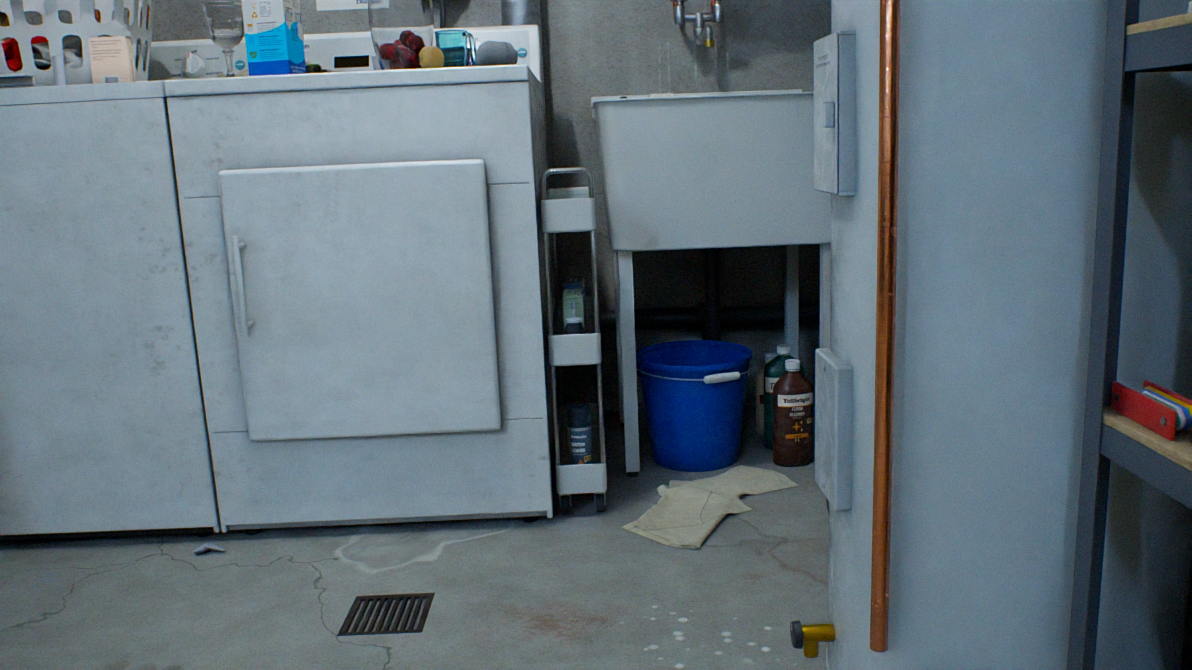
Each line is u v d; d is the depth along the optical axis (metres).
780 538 1.835
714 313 2.394
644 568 1.731
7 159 1.750
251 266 1.779
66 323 1.815
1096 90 0.934
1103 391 0.893
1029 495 1.027
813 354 2.717
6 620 1.612
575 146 2.581
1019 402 1.011
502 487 1.912
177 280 1.805
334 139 1.767
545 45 2.526
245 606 1.640
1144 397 0.852
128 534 1.916
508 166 1.787
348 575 1.747
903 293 1.065
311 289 1.791
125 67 1.862
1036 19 0.933
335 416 1.841
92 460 1.870
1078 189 0.955
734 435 2.231
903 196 1.046
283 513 1.909
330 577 1.742
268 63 1.775
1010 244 0.983
